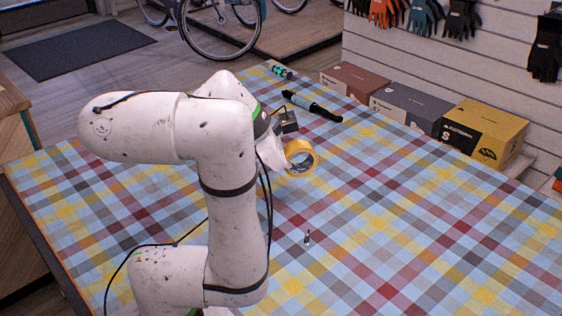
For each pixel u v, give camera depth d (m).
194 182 1.644
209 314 1.206
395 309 1.217
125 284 1.300
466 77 2.078
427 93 2.267
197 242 1.419
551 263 1.325
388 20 2.207
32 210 1.549
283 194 1.583
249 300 1.020
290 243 1.407
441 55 2.126
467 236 1.413
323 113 1.924
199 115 0.766
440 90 2.205
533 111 1.917
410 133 1.854
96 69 4.072
